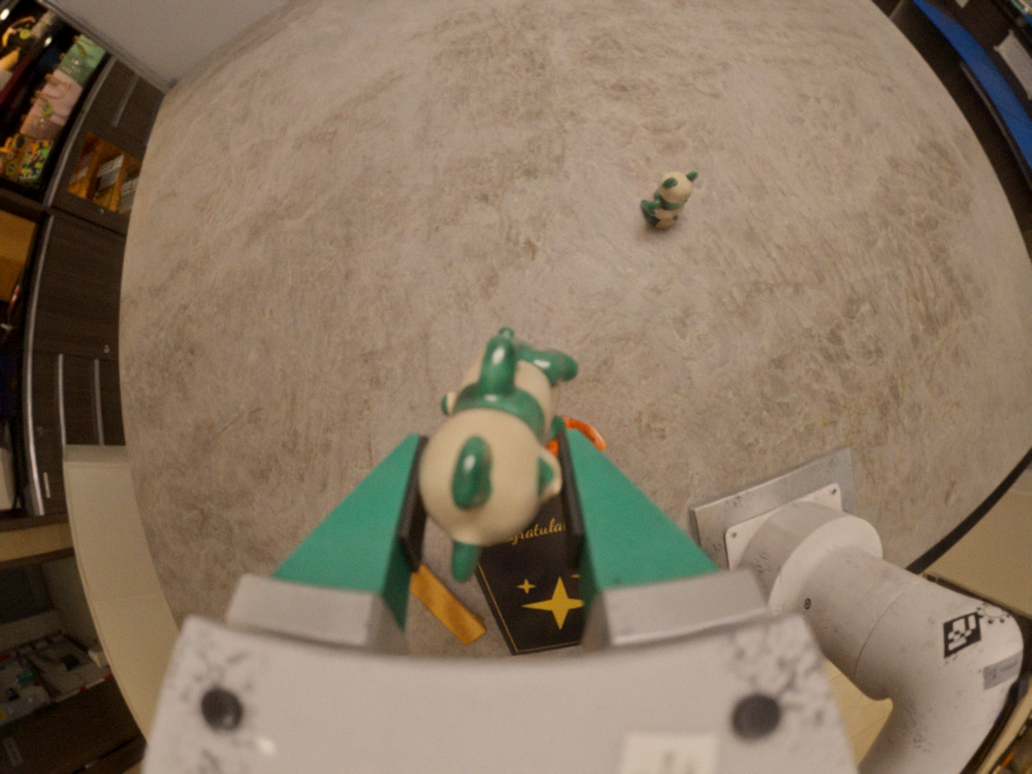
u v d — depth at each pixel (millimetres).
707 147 348
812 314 330
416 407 369
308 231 393
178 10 297
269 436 387
